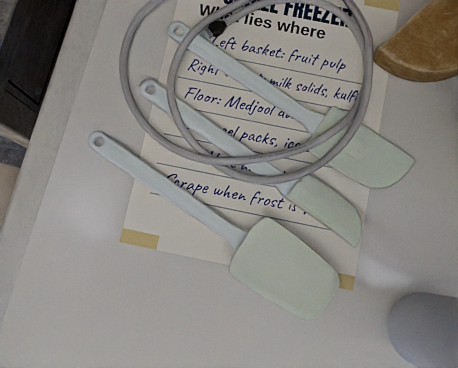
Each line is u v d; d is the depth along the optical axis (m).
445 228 0.419
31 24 0.541
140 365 0.400
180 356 0.402
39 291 0.410
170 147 0.420
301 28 0.446
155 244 0.415
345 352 0.402
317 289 0.395
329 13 0.448
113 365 0.400
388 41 0.415
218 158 0.411
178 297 0.409
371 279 0.412
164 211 0.419
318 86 0.437
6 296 0.408
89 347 0.403
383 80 0.438
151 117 0.432
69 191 0.423
